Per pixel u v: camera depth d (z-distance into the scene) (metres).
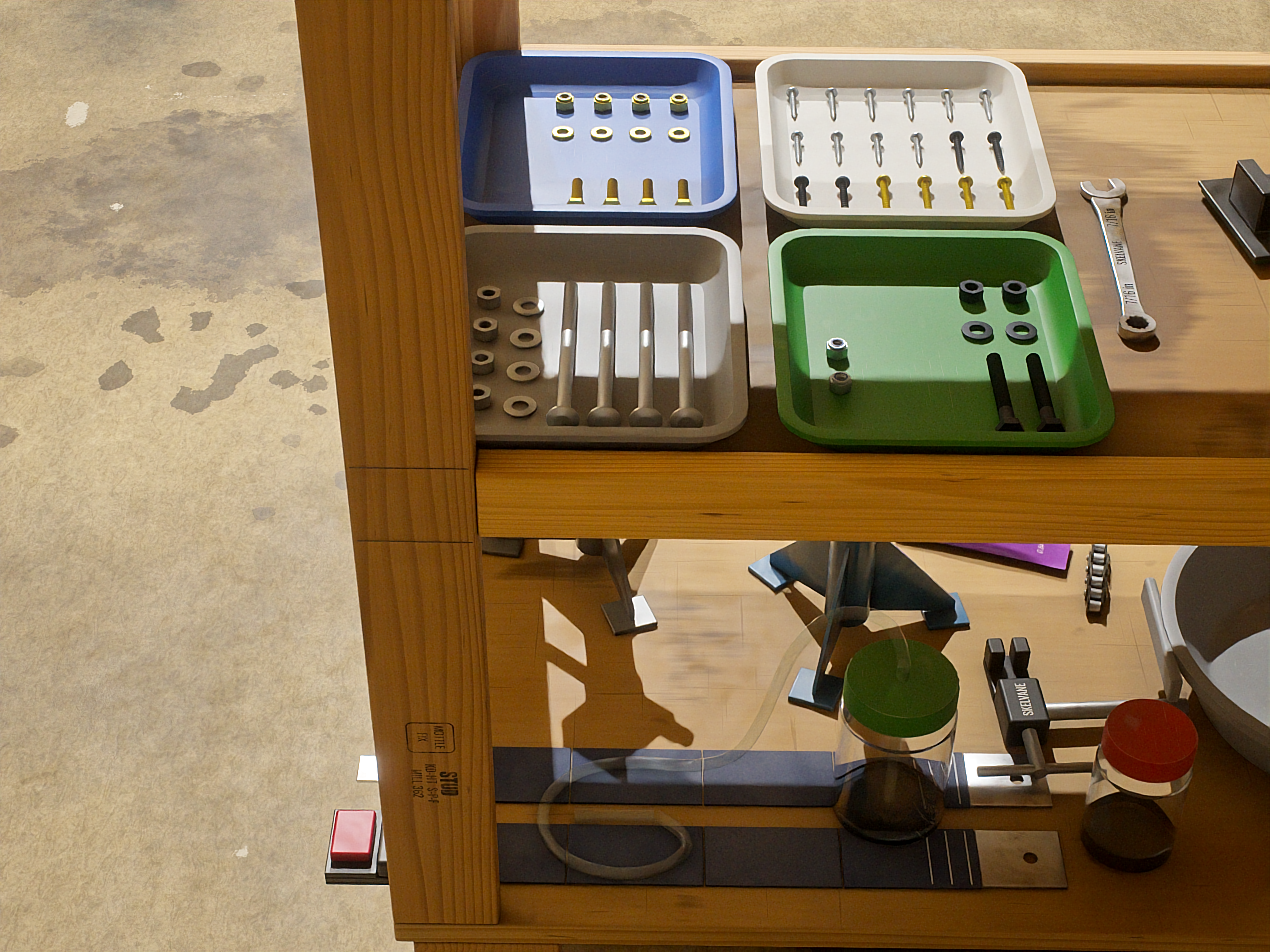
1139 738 1.232
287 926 1.446
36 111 2.300
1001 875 1.277
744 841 1.298
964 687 1.404
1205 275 1.181
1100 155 1.281
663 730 1.373
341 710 1.605
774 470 1.024
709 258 1.171
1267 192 1.180
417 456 1.016
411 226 0.930
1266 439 1.067
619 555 1.440
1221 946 1.254
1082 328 1.103
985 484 1.023
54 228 2.120
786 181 1.247
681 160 1.268
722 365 1.098
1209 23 2.473
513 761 1.348
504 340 1.124
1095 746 1.364
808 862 1.286
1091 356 1.084
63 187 2.180
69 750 1.572
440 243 0.936
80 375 1.931
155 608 1.691
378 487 1.029
